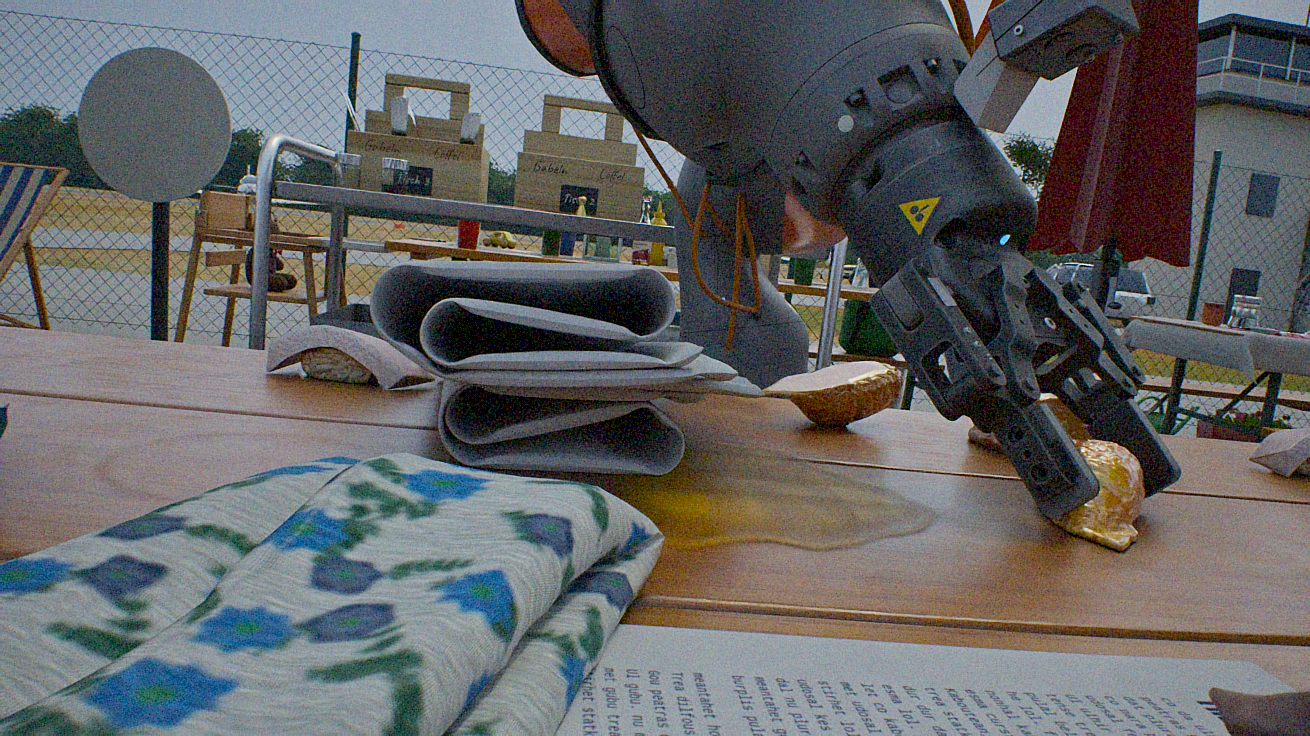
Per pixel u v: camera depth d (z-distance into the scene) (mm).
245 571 166
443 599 158
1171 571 308
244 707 126
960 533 325
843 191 429
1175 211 3331
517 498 209
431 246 2881
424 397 460
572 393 343
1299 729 100
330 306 1934
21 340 492
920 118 404
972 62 394
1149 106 3237
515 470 342
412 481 214
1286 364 3222
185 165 4231
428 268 302
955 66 412
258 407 399
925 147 394
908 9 411
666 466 357
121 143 4188
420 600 160
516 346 501
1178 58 3170
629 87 481
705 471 372
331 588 167
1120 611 264
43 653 132
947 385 353
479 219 1475
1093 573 297
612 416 348
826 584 259
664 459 368
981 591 268
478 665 145
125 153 4196
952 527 332
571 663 175
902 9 410
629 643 206
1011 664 219
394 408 427
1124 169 3289
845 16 409
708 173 1082
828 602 245
